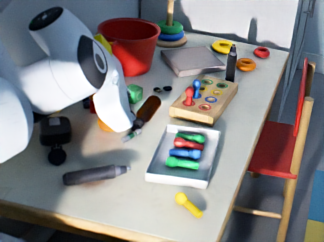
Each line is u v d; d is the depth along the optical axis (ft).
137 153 3.547
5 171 3.168
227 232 5.312
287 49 5.879
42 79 2.756
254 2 5.703
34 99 2.761
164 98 4.301
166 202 3.141
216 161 3.607
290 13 5.690
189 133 3.849
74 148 3.487
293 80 8.922
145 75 4.627
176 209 3.098
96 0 4.899
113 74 3.454
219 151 3.724
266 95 4.641
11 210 2.947
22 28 3.809
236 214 5.582
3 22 3.573
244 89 4.681
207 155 3.645
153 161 3.471
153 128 3.862
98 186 3.176
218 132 3.839
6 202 2.940
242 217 5.554
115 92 3.309
